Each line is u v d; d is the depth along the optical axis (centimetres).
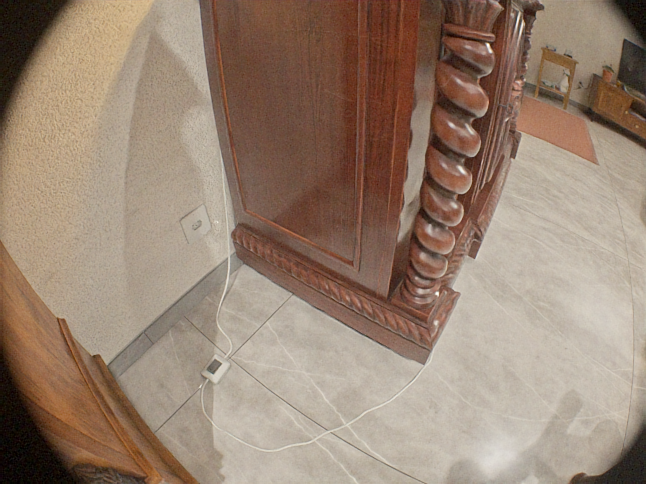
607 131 240.7
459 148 43.6
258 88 58.1
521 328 86.1
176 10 51.0
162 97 59.8
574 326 83.9
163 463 43.0
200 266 91.3
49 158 41.1
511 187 144.3
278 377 77.7
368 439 65.2
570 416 61.6
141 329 77.2
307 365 80.6
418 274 65.5
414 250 61.6
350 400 73.1
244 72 57.6
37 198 41.1
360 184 56.8
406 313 71.0
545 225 122.7
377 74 43.1
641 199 144.7
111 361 68.6
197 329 87.5
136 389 70.1
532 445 58.1
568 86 257.3
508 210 130.2
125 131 55.3
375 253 65.7
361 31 39.4
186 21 54.7
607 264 103.6
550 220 125.4
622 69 206.5
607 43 214.1
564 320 86.3
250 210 85.5
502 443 60.5
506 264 106.4
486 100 39.3
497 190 110.4
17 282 33.9
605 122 266.6
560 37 252.0
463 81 37.5
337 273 77.7
